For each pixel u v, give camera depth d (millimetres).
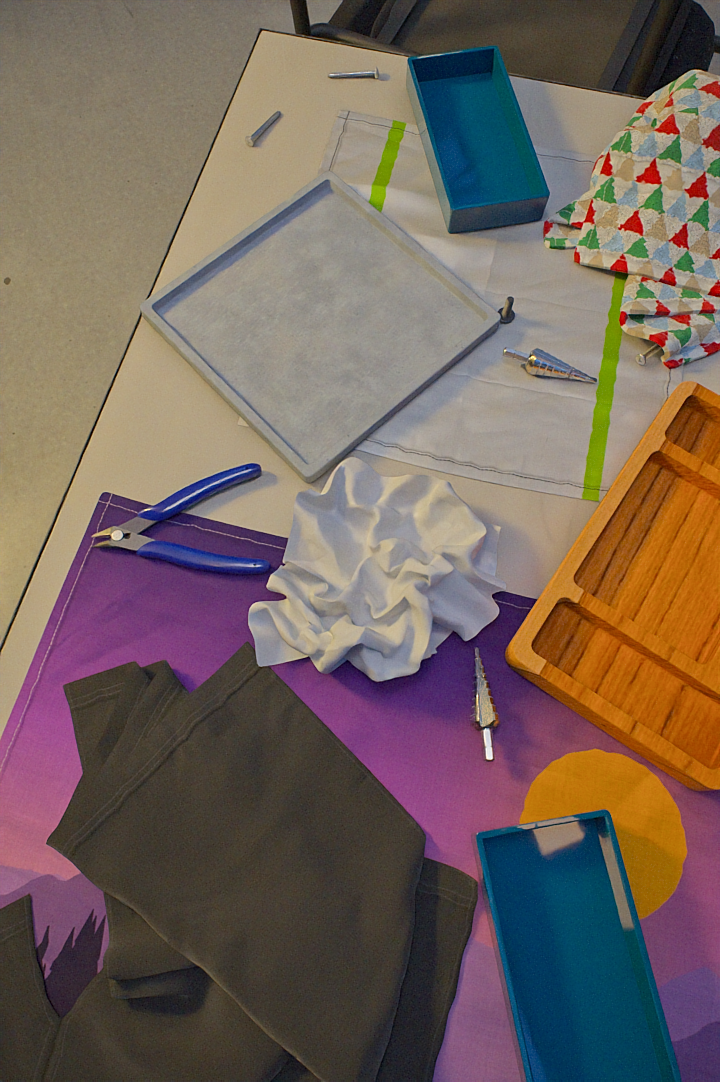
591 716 481
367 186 642
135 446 564
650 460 545
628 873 464
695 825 473
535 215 623
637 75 838
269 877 452
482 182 639
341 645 469
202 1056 414
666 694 490
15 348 1456
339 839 466
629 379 581
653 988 418
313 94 683
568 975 440
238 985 417
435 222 632
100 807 471
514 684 503
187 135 1636
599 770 484
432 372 568
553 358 574
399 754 488
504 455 560
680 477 541
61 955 450
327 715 497
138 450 563
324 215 627
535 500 549
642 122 647
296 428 562
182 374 585
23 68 1705
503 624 517
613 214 606
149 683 495
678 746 479
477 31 1006
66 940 453
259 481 554
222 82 1688
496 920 430
